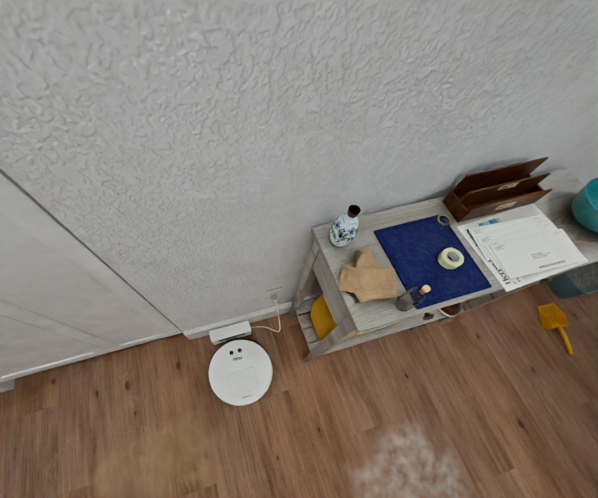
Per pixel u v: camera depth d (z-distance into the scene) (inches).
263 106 15.65
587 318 58.45
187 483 45.08
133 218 20.69
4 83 11.48
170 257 26.91
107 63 11.86
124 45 11.49
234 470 45.96
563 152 30.50
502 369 53.71
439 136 22.23
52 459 46.06
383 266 26.50
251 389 48.12
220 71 13.40
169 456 46.58
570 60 19.03
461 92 18.82
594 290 58.61
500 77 18.62
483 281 25.85
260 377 49.19
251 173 20.00
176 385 51.25
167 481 45.12
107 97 13.02
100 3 10.20
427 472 46.42
